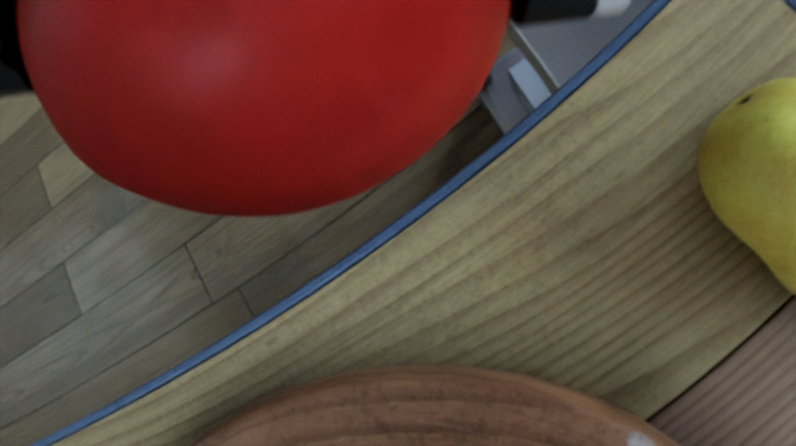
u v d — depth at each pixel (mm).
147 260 1566
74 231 1736
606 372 201
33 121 2019
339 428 222
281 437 232
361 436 216
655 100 234
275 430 235
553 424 180
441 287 256
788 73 201
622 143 236
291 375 274
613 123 242
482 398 199
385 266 274
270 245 1406
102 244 1664
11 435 1549
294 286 1332
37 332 1656
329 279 286
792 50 203
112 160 56
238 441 240
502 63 1149
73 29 51
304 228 1379
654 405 184
